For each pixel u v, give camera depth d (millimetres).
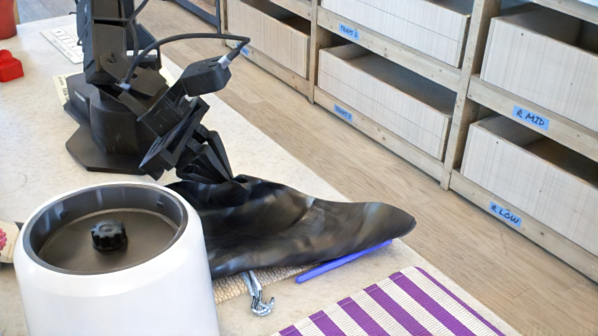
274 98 2845
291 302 674
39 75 1175
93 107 894
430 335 634
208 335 513
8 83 1141
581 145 1702
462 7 2222
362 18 2333
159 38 3470
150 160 665
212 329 522
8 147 941
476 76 1953
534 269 1868
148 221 523
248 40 647
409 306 669
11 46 1303
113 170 882
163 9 3918
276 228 750
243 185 724
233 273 677
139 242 497
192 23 3703
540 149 2264
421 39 2104
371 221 722
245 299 676
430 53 2088
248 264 674
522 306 1731
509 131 2174
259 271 711
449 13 1963
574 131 1708
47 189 847
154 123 710
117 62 674
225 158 755
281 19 3452
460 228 2033
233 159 929
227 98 2830
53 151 934
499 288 1792
